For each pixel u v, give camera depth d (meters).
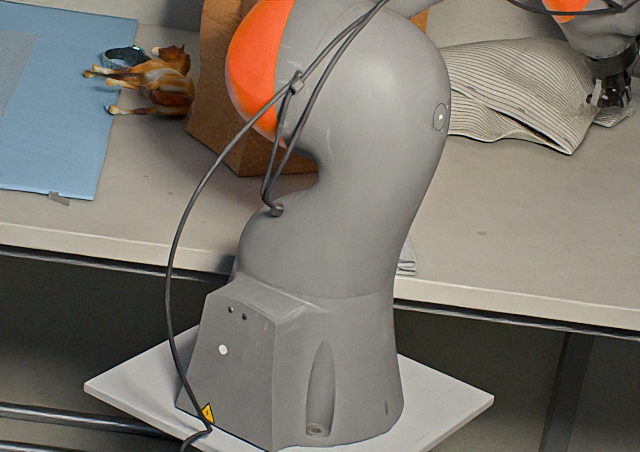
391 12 1.837
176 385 1.984
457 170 2.468
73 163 2.284
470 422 3.131
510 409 3.120
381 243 1.864
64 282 3.028
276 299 1.867
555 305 2.143
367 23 1.803
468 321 3.053
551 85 2.627
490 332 3.061
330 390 1.909
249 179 2.331
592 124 2.720
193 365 1.906
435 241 2.239
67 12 2.826
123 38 2.753
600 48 2.367
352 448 1.917
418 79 1.793
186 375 1.915
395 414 1.971
